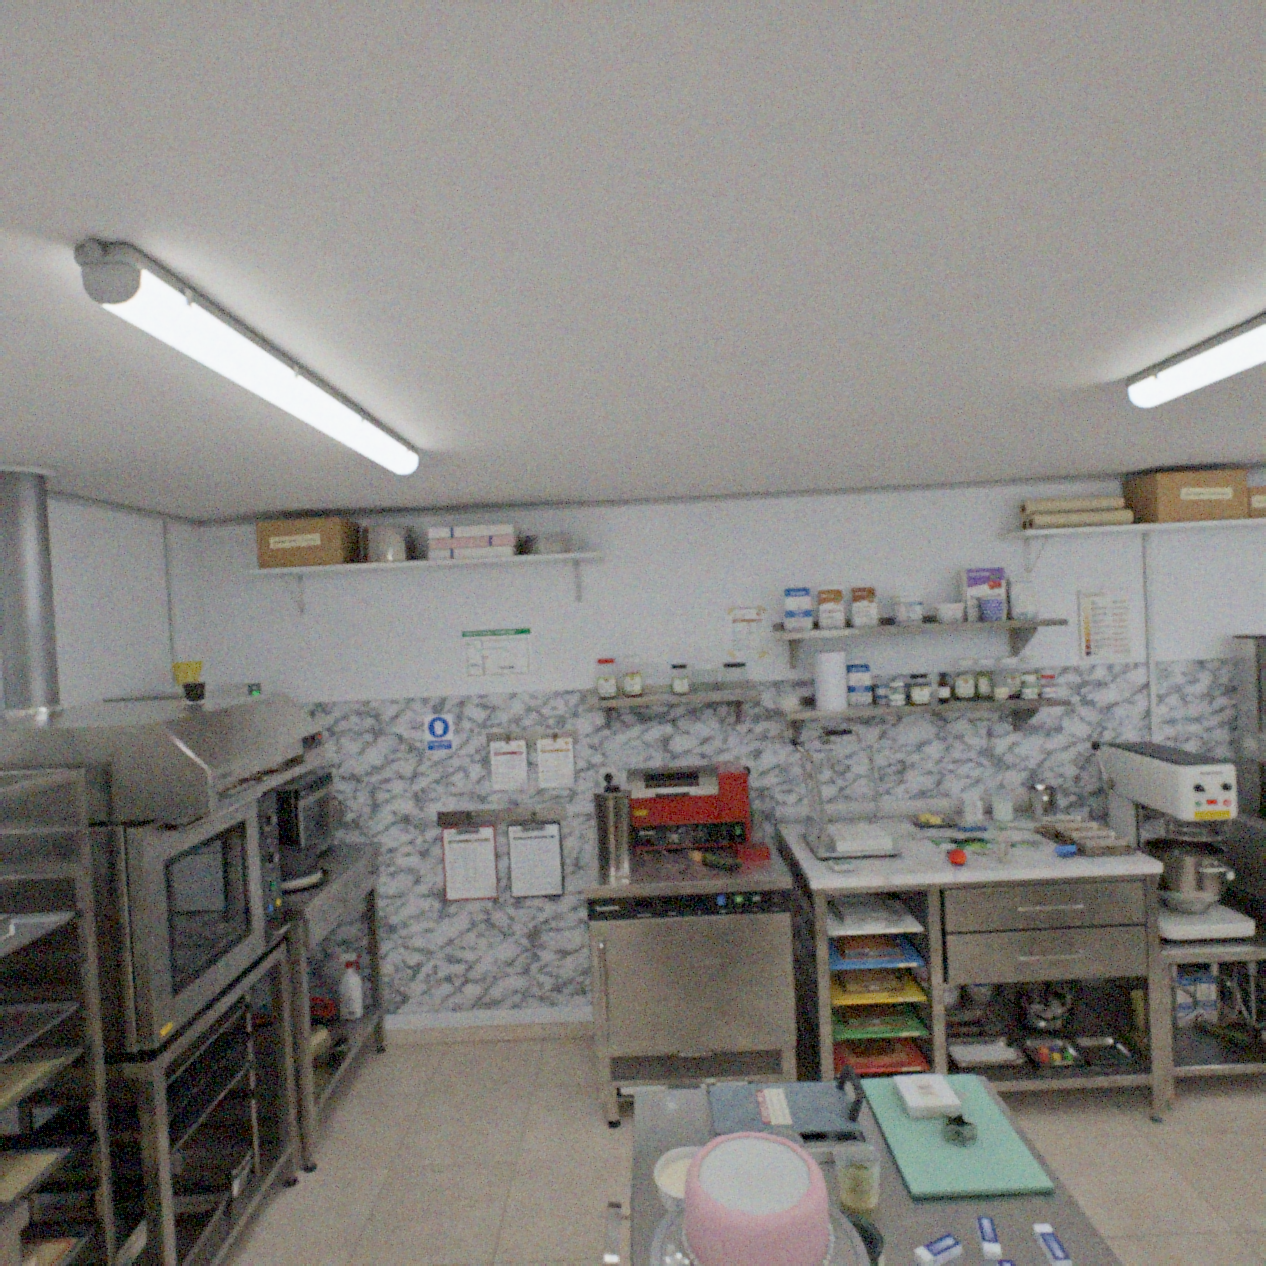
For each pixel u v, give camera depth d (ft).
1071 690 11.262
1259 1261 7.096
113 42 2.123
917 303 4.294
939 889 9.298
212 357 3.933
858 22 2.186
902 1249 3.772
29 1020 5.952
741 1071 9.231
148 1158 6.372
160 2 1.997
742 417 6.686
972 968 8.942
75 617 8.747
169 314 3.470
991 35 2.262
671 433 7.158
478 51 2.225
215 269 3.479
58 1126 6.780
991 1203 4.029
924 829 10.476
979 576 10.787
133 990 6.391
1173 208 3.356
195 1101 7.551
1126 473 11.092
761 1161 3.466
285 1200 8.455
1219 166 3.036
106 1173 6.207
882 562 11.253
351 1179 8.725
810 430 7.320
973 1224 3.901
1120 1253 7.255
